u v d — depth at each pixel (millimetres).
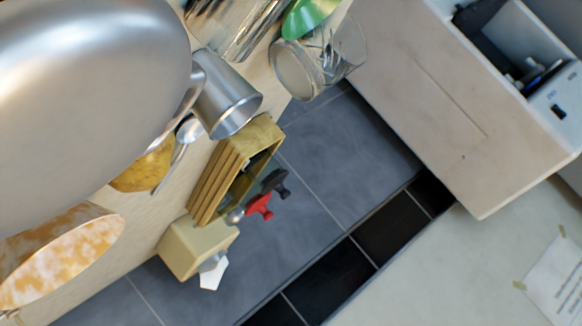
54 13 289
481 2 1395
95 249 690
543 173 1359
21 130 311
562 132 1305
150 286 1182
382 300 1388
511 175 1419
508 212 1703
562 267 1674
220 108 565
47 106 310
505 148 1396
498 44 1607
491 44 1609
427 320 1410
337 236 1419
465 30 1443
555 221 1761
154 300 1171
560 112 1328
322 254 1373
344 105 1651
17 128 307
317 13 682
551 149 1317
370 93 1602
